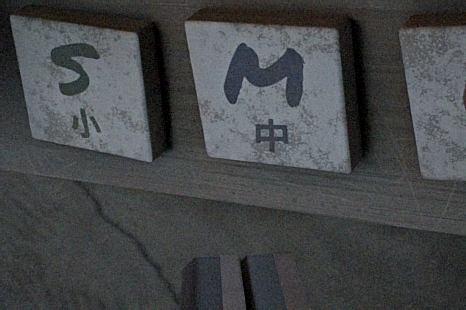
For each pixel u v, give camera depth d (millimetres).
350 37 351
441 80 332
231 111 378
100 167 444
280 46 353
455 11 333
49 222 1692
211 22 362
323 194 396
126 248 1640
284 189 404
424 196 376
